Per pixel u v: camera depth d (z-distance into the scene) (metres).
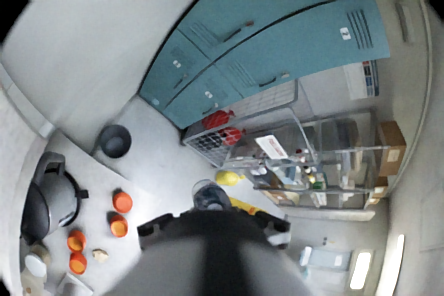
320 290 1.699
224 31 0.488
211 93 0.883
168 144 1.410
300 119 1.277
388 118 0.769
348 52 0.348
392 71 0.451
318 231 2.523
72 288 0.139
